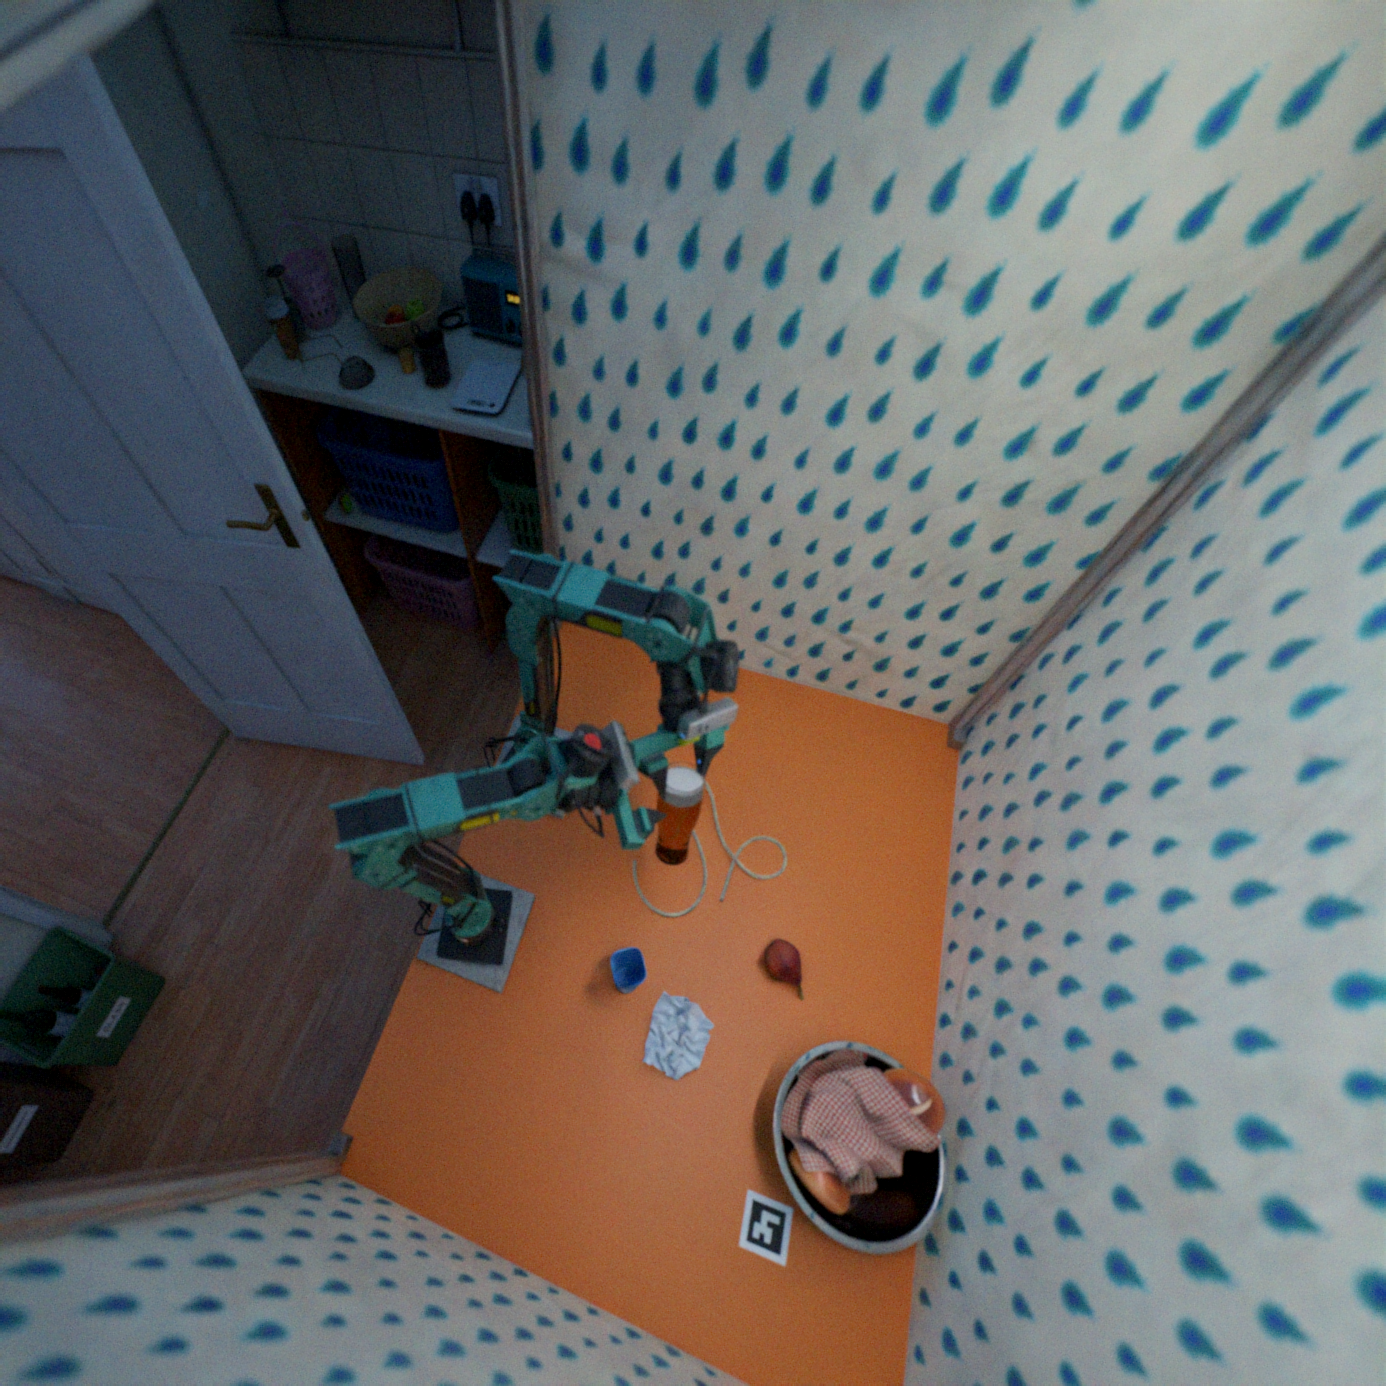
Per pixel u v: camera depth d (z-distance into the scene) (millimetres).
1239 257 578
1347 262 557
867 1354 828
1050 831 822
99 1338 369
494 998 1049
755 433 878
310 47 1416
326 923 2041
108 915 2101
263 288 1957
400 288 1728
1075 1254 598
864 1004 1006
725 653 709
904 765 1174
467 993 1055
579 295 814
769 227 686
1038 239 617
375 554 2412
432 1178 946
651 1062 987
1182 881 591
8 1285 380
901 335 722
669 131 651
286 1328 468
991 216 616
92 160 837
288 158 1626
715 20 577
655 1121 957
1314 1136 426
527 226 749
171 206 1628
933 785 1154
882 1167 830
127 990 1847
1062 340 673
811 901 1080
